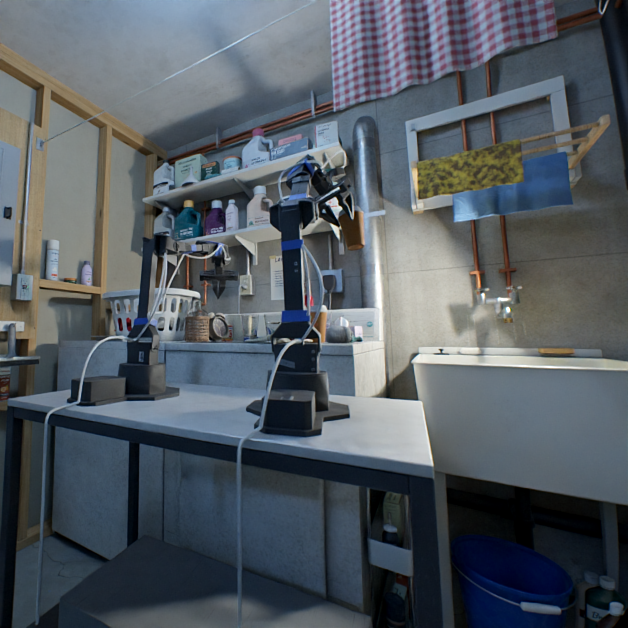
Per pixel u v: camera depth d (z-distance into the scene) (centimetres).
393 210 167.0
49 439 173.1
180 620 74.9
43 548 152.1
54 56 166.0
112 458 142.9
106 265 201.2
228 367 117.2
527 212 138.9
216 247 125.7
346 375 96.1
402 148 167.1
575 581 121.8
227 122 219.3
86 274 191.0
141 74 178.0
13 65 161.9
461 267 149.6
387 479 43.8
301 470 49.3
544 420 90.1
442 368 102.9
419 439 51.8
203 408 75.8
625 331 121.0
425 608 40.4
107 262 211.4
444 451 102.0
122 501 137.7
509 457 93.8
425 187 121.6
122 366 91.0
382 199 170.2
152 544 102.6
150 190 239.9
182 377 127.4
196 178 213.4
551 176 116.7
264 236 189.7
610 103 128.2
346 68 86.8
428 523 41.1
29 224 162.8
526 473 91.7
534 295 135.4
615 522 107.9
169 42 158.2
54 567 139.6
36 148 167.6
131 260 228.2
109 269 212.4
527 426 91.9
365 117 173.7
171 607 78.5
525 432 92.1
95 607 78.6
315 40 156.7
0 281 138.9
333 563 93.2
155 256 99.5
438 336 152.1
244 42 158.1
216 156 229.4
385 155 171.2
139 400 84.4
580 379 86.5
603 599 91.3
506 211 123.4
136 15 144.5
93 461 149.1
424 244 158.4
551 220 134.6
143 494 132.0
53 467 173.8
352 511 91.9
